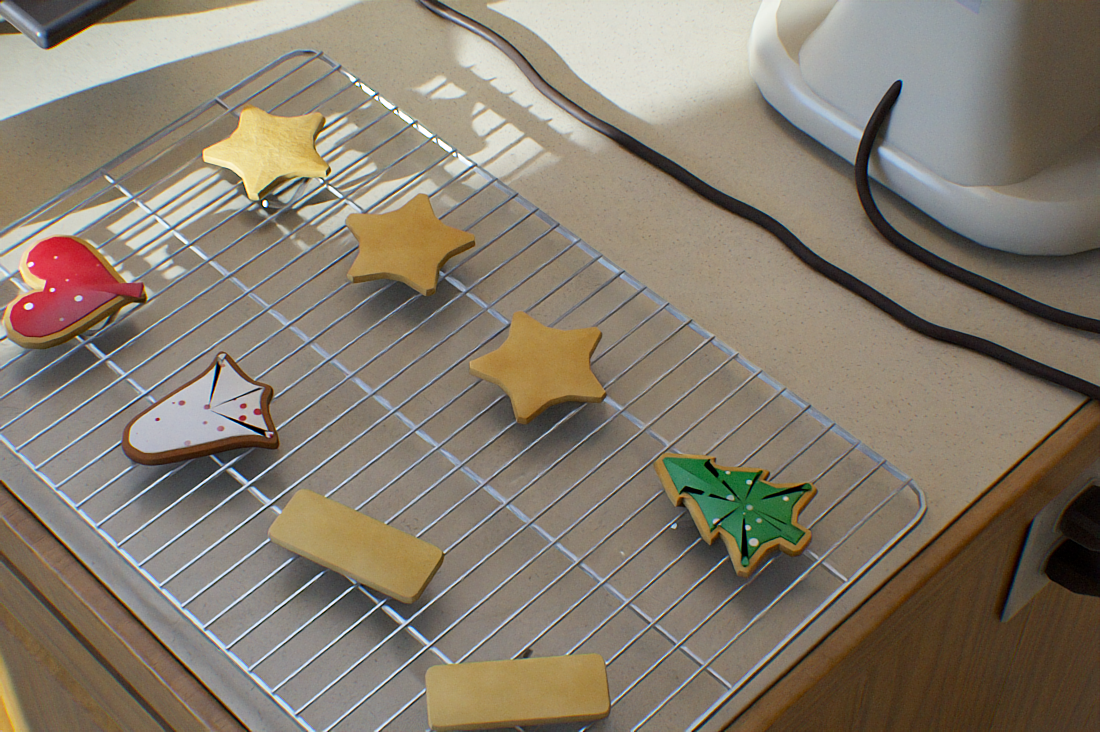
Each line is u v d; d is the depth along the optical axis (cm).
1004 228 94.8
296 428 90.3
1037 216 94.3
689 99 103.6
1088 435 90.4
